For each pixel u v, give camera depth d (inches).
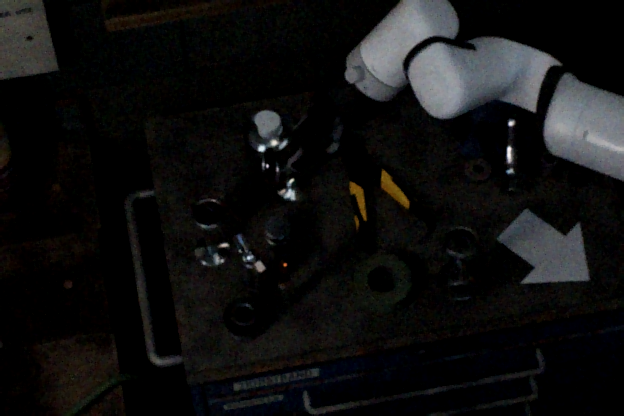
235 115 93.30
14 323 88.03
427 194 89.59
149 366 122.26
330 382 86.35
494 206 88.95
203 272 87.30
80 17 87.02
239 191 90.24
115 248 107.36
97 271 89.72
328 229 88.54
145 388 86.99
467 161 90.76
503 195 89.34
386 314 85.33
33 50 86.26
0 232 91.50
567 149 65.87
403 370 86.74
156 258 109.37
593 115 64.91
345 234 88.31
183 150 92.02
